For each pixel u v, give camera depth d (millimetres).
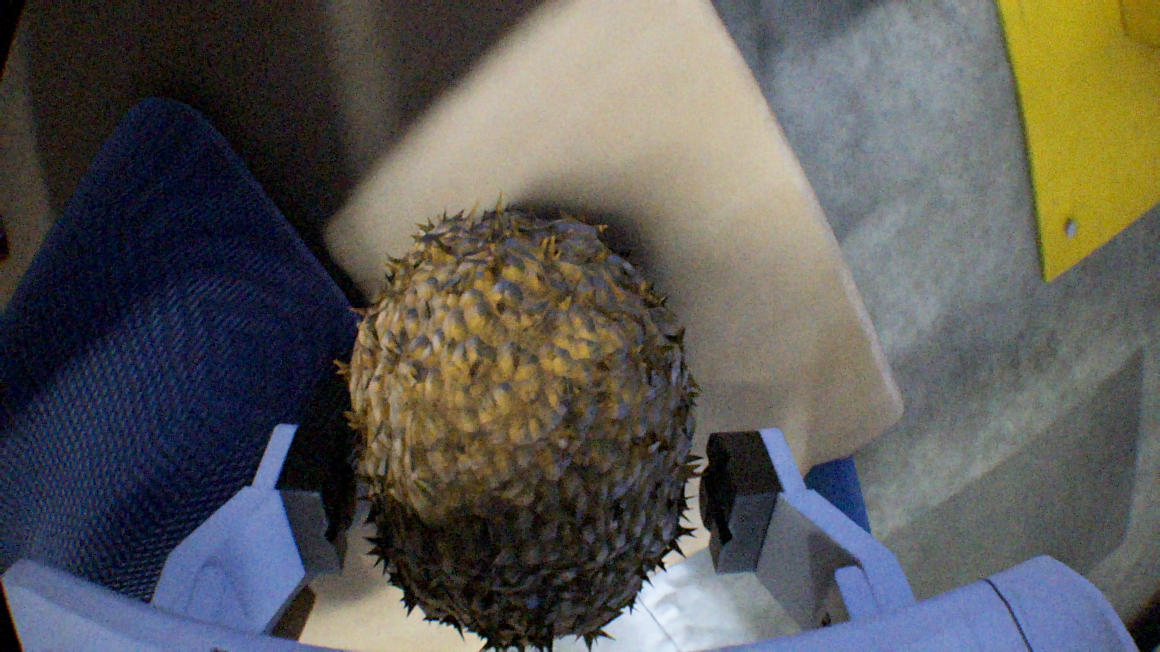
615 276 101
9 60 122
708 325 140
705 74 116
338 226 140
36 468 68
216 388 92
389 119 127
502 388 82
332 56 122
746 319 138
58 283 76
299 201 139
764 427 151
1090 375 602
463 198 134
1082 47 425
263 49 121
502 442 82
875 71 507
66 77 126
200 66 124
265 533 82
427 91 124
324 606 217
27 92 128
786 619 847
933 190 546
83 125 134
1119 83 425
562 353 85
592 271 94
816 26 499
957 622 64
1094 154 471
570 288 90
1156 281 522
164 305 91
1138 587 788
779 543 98
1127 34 394
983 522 730
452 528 84
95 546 71
